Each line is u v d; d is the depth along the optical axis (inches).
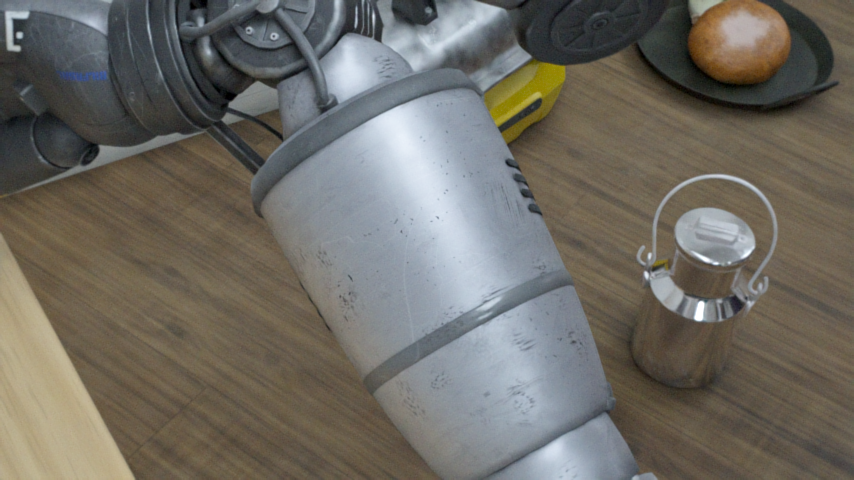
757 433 75.76
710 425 75.92
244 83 29.68
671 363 76.32
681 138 94.40
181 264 81.81
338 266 25.91
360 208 25.60
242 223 84.80
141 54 27.87
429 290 25.30
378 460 72.40
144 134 30.04
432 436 25.83
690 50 98.91
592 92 97.45
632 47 101.90
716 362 76.62
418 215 25.40
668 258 75.74
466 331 25.16
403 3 79.75
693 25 99.70
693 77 99.60
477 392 25.21
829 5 108.22
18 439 31.67
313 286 26.73
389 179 25.52
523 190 26.85
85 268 80.95
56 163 31.32
